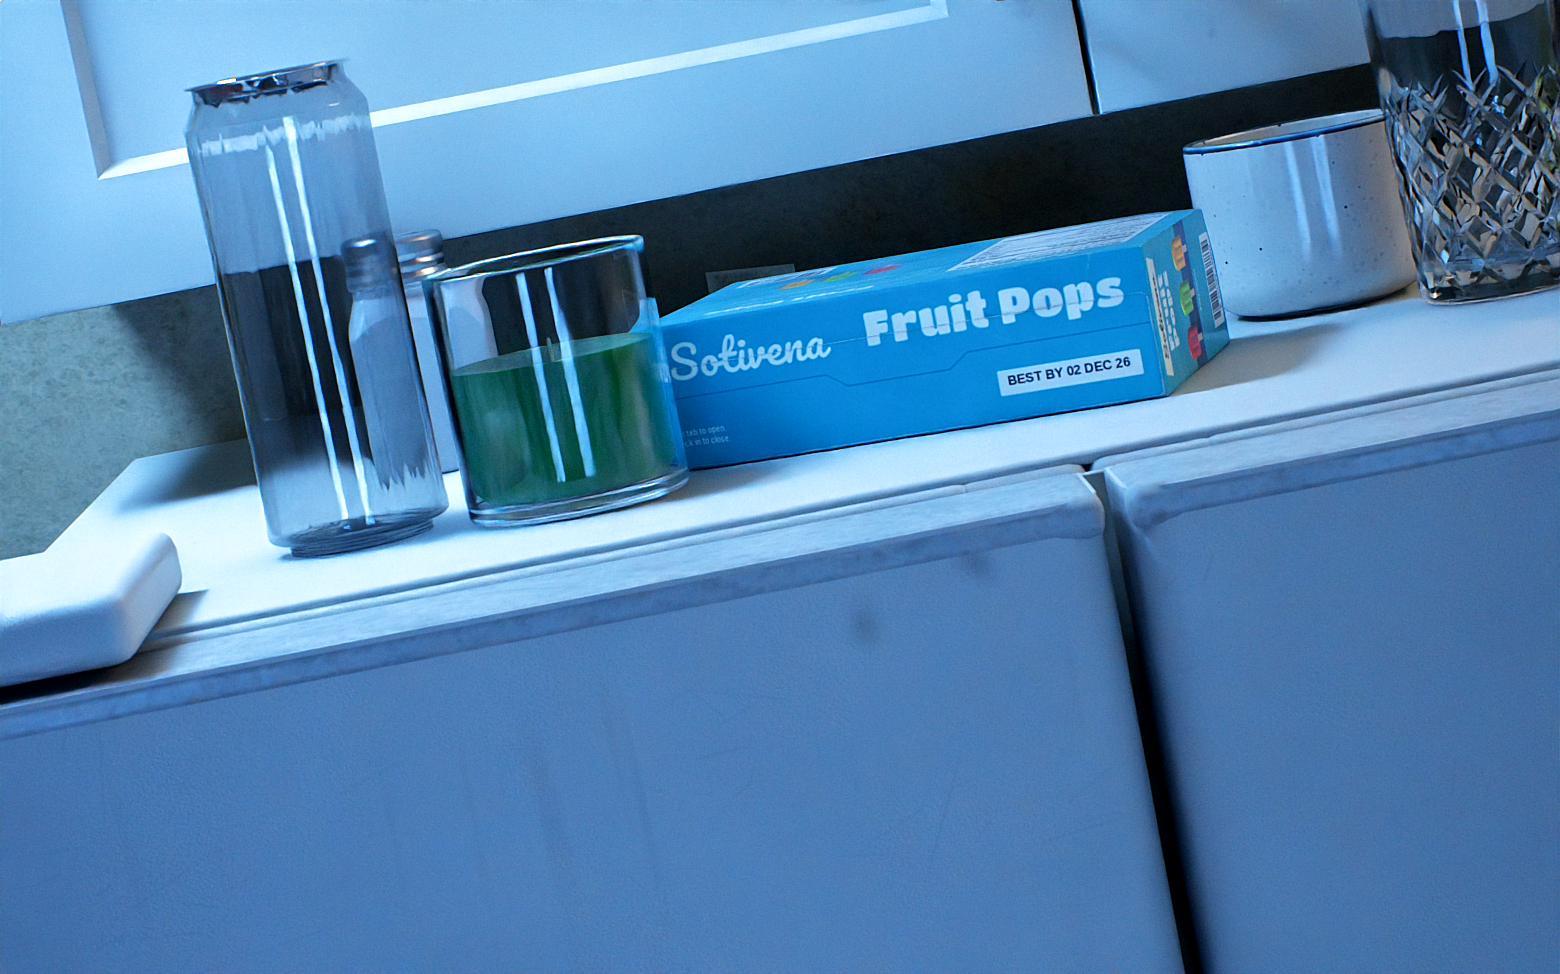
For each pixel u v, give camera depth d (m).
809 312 1.649
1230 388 1.614
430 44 1.880
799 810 1.445
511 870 1.444
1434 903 1.457
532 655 1.436
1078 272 1.622
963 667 1.442
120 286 1.879
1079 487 1.461
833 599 1.438
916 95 1.882
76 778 1.435
